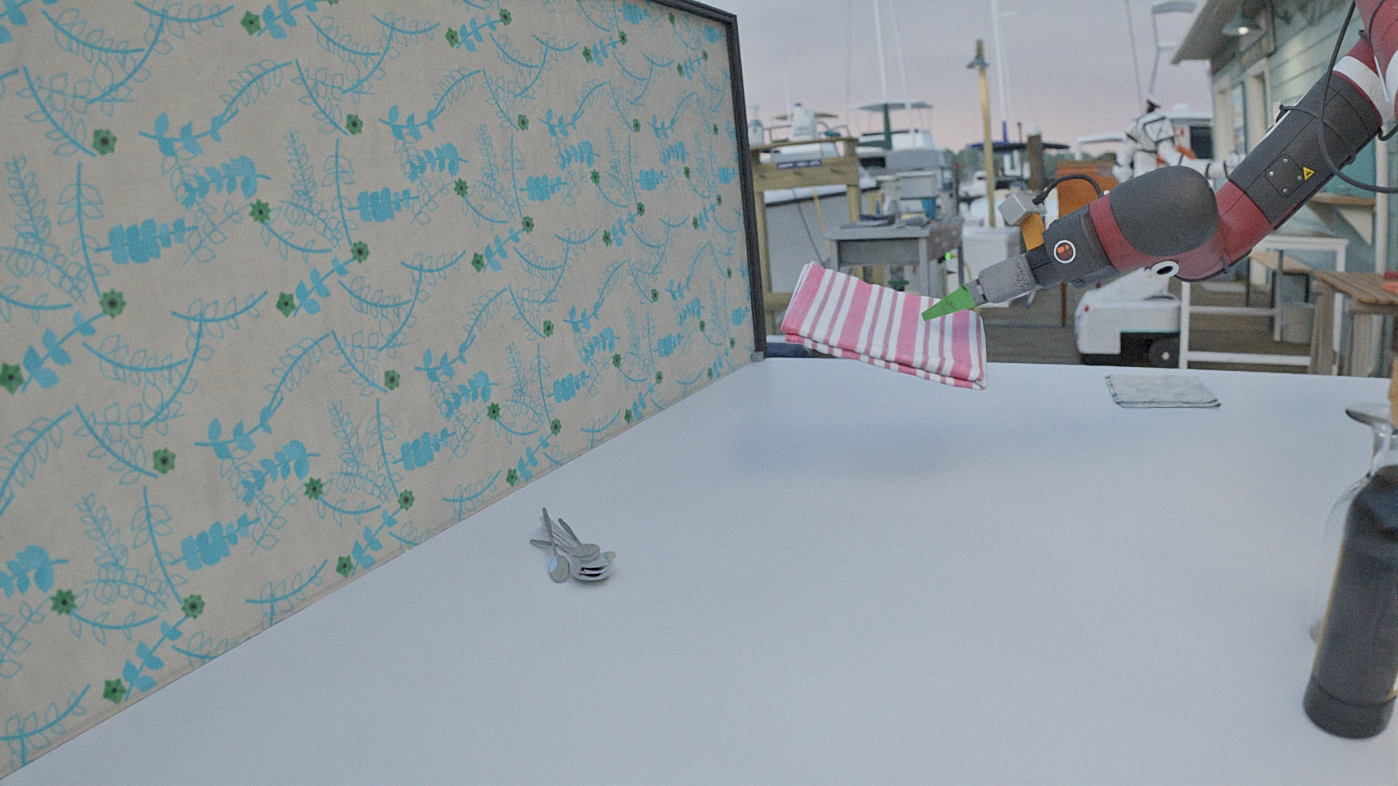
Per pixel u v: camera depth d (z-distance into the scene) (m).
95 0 0.477
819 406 1.231
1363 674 0.362
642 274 1.227
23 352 0.467
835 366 1.484
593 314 1.121
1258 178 0.734
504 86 0.925
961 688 0.514
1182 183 0.681
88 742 0.490
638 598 0.693
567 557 0.789
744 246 1.540
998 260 6.238
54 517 0.493
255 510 0.665
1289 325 4.329
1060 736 0.448
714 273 1.435
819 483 0.918
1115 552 0.666
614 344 1.170
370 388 0.783
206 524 0.619
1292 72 4.629
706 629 0.632
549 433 1.047
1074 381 1.226
